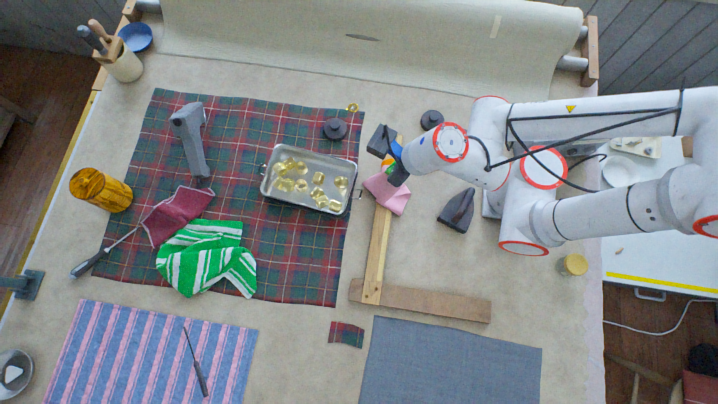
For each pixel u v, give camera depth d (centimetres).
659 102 61.9
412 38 122.8
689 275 117.2
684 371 138.3
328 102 122.9
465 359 100.3
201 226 109.7
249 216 111.4
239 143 118.3
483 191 113.6
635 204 65.2
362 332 102.0
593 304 104.5
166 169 115.6
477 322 103.2
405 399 97.4
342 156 117.2
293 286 105.6
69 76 227.2
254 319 103.2
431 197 113.6
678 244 120.0
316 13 120.5
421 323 102.9
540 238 84.4
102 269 106.7
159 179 114.7
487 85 124.9
